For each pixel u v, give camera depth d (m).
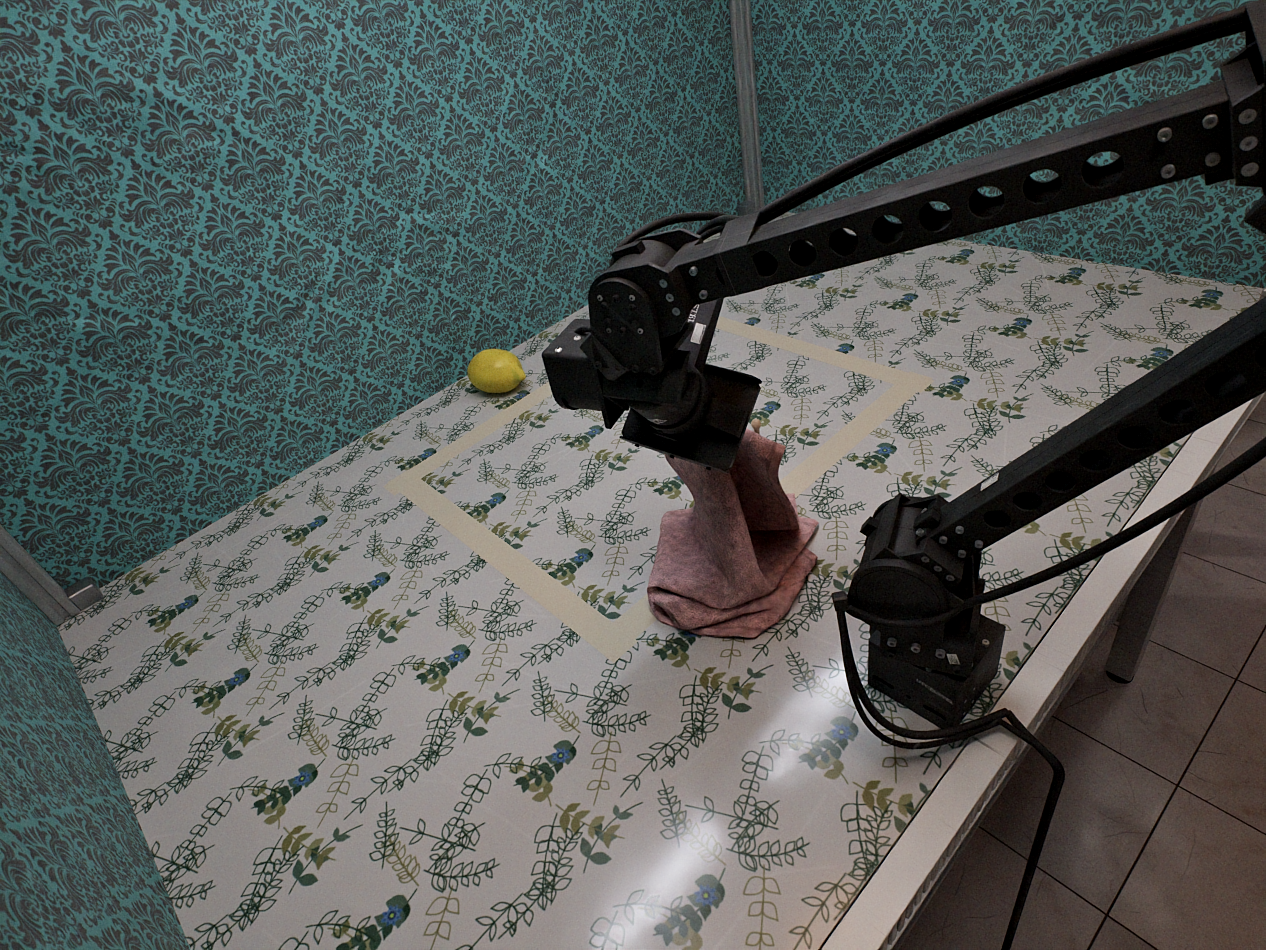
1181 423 0.449
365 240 1.119
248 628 0.927
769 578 0.810
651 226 0.588
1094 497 0.849
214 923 0.653
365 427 1.227
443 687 0.804
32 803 0.556
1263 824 1.369
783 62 1.453
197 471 1.072
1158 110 0.372
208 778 0.768
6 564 0.931
